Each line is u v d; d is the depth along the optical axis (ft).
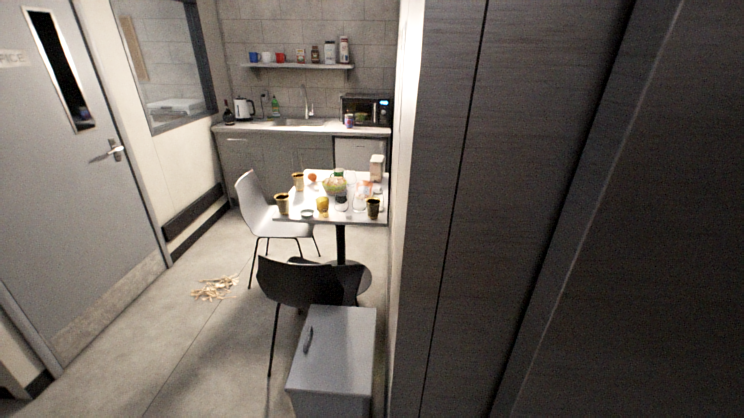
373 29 9.896
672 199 1.416
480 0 1.363
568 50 1.426
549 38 1.410
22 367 5.015
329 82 10.745
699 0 1.075
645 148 1.320
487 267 2.031
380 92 10.771
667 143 1.304
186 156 8.837
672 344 1.831
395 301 2.747
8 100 4.666
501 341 2.341
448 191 1.800
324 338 3.905
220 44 10.292
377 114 9.915
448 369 2.539
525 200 1.790
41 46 5.055
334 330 4.017
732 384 1.950
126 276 6.970
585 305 1.743
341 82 10.715
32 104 4.981
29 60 4.902
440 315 2.264
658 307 1.711
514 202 1.801
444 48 1.460
